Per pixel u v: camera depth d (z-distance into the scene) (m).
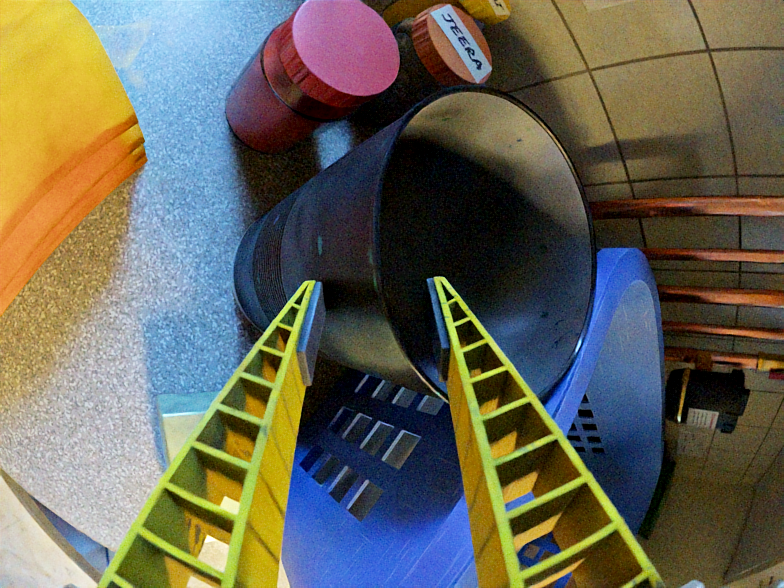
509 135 0.132
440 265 0.217
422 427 0.190
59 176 0.118
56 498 0.153
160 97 0.203
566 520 0.052
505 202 0.165
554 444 0.057
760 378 0.416
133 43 0.180
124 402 0.200
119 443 0.195
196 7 0.204
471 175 0.167
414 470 0.169
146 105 0.197
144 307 0.211
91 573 0.355
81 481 0.171
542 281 0.157
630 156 0.370
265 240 0.171
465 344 0.093
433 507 0.143
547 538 0.434
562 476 0.054
